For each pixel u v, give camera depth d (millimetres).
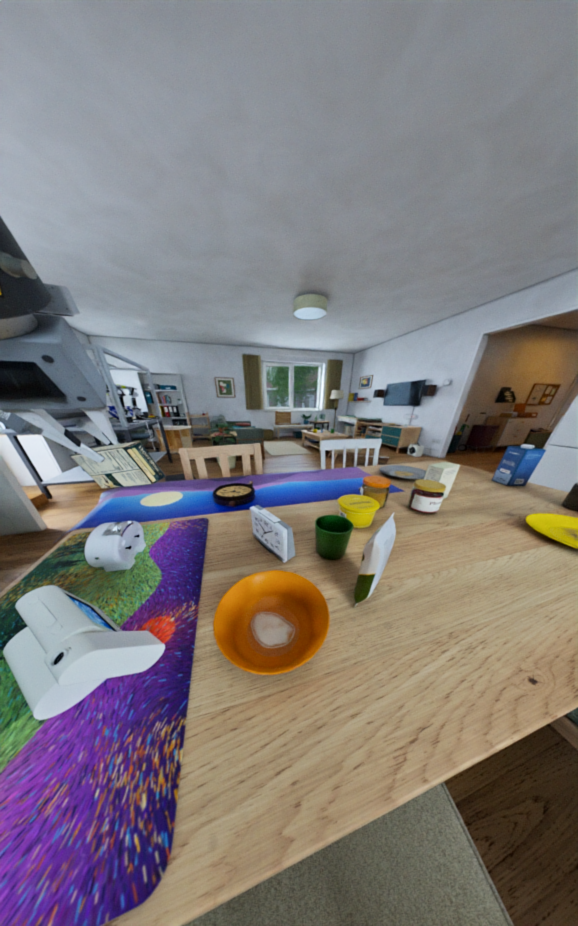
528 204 1424
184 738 199
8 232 117
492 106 956
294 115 988
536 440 4347
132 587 359
